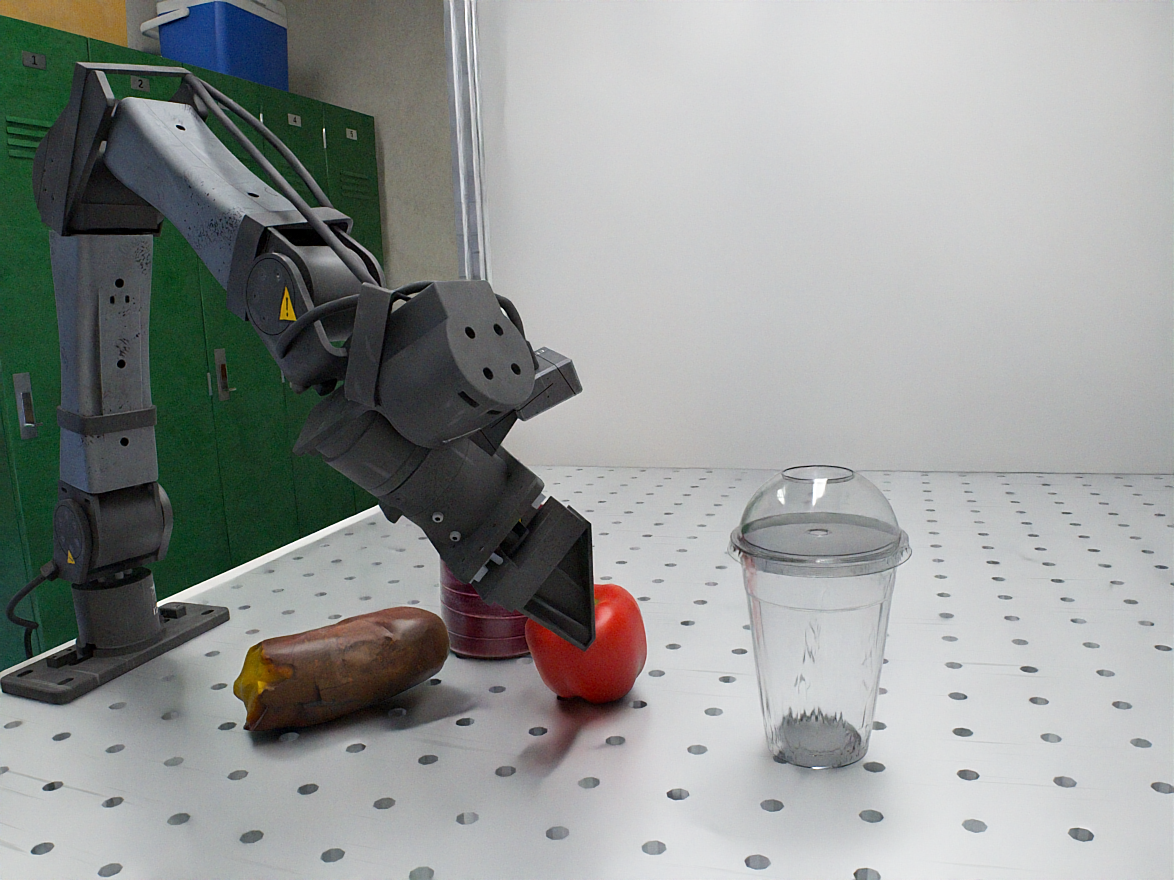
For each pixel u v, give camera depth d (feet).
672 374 4.409
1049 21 3.604
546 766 1.680
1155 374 3.711
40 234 5.917
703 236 4.245
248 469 8.085
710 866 1.349
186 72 1.974
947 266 3.918
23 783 1.636
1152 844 1.297
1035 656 2.028
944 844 1.358
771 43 3.991
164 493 2.294
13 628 6.048
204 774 1.678
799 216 4.088
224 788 1.626
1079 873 1.251
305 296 1.532
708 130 4.151
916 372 4.039
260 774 1.677
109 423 2.073
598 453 4.604
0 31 5.500
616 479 4.282
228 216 1.629
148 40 8.605
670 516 3.530
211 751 1.771
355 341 1.468
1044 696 1.827
